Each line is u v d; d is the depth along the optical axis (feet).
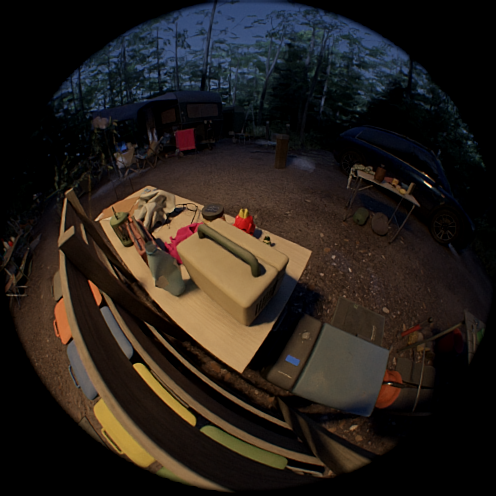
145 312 1.703
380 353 1.588
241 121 22.283
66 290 0.486
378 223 5.461
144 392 0.418
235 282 0.945
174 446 0.191
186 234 1.991
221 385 1.571
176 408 0.859
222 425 0.583
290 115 31.325
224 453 0.262
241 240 1.205
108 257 2.923
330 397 1.275
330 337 1.920
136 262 1.665
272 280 0.996
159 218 2.186
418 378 1.495
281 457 0.518
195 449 0.224
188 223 2.214
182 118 11.907
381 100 11.151
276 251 1.133
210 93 12.762
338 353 1.728
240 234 1.253
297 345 1.883
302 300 3.745
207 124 14.119
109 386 0.271
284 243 1.958
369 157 8.646
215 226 1.322
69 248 0.695
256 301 0.918
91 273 0.932
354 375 1.441
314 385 1.440
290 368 1.651
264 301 1.139
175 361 2.423
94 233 2.411
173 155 14.285
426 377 1.370
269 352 2.098
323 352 1.769
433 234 5.883
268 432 0.662
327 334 1.959
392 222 6.646
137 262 1.666
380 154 7.758
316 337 1.960
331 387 1.380
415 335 2.418
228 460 0.218
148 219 1.935
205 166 11.108
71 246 0.709
